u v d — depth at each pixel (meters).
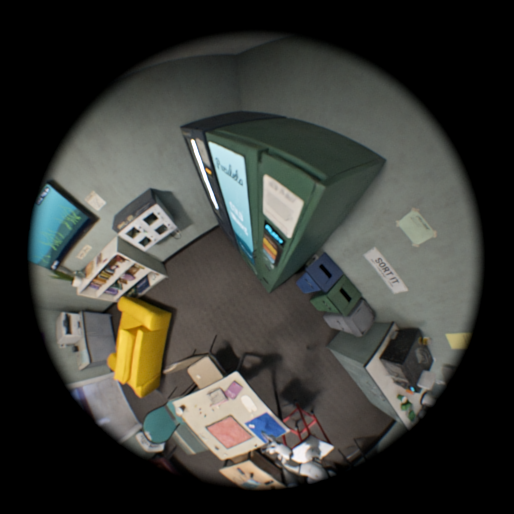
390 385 0.566
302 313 1.769
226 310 1.827
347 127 0.461
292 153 0.304
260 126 0.469
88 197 0.617
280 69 0.383
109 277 1.219
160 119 0.629
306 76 0.348
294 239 0.462
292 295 1.889
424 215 0.368
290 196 0.340
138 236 1.179
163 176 1.103
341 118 0.444
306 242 0.569
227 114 0.791
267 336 1.658
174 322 1.740
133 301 1.419
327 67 0.233
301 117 0.627
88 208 0.676
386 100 0.193
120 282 1.419
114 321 1.664
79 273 0.798
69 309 0.919
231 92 0.724
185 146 0.997
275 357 1.526
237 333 1.686
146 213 1.073
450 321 0.298
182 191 1.417
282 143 0.343
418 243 0.462
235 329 1.711
